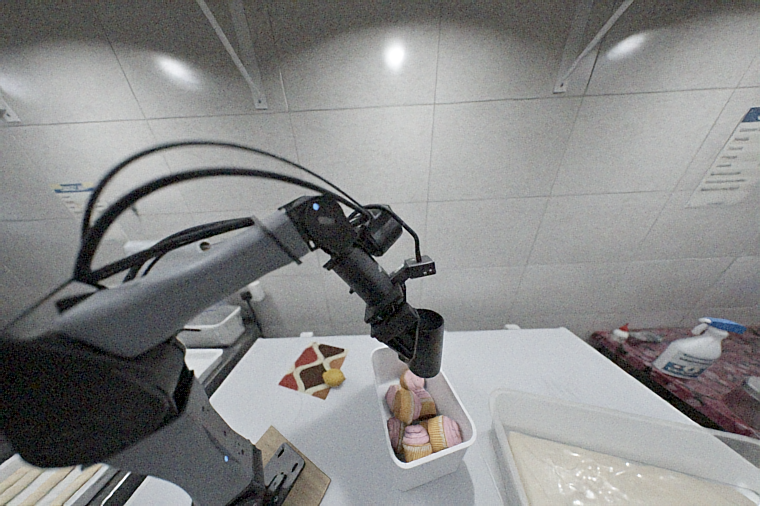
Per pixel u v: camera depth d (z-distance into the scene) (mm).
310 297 793
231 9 431
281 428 434
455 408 356
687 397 612
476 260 721
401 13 440
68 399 120
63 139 544
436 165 578
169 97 504
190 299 149
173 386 170
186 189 605
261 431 430
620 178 597
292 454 376
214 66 478
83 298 151
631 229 671
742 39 462
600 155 569
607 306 823
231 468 225
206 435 200
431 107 516
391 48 465
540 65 480
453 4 434
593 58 475
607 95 508
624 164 580
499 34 455
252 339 776
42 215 638
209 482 207
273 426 439
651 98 510
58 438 122
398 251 703
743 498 287
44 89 495
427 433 342
